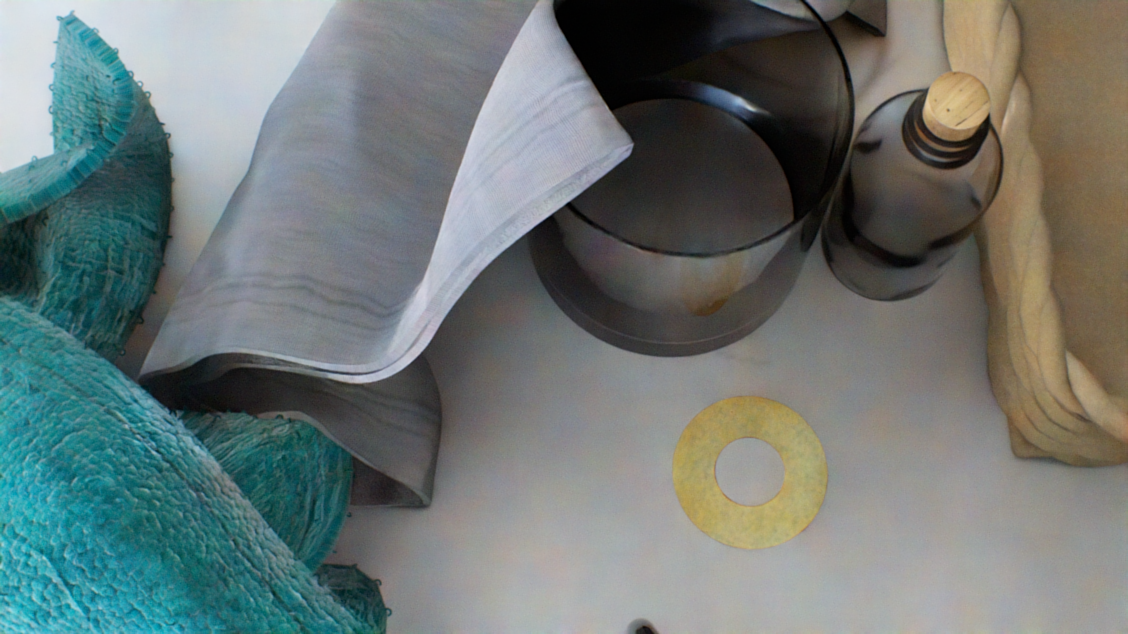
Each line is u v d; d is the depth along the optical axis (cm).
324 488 43.6
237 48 50.8
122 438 41.1
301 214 44.4
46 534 39.8
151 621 40.2
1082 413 40.9
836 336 48.1
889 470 46.9
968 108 39.3
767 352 47.9
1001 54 43.3
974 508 46.6
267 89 50.4
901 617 45.6
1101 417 40.4
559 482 46.7
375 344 42.4
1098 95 49.6
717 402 47.4
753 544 46.1
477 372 47.7
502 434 47.1
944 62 50.8
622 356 47.9
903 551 46.2
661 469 46.8
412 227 45.0
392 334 42.3
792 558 46.1
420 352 41.2
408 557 46.0
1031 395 44.0
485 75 48.3
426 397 45.2
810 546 46.2
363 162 45.6
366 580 45.2
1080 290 47.7
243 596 41.0
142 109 46.6
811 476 46.7
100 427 41.1
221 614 40.6
